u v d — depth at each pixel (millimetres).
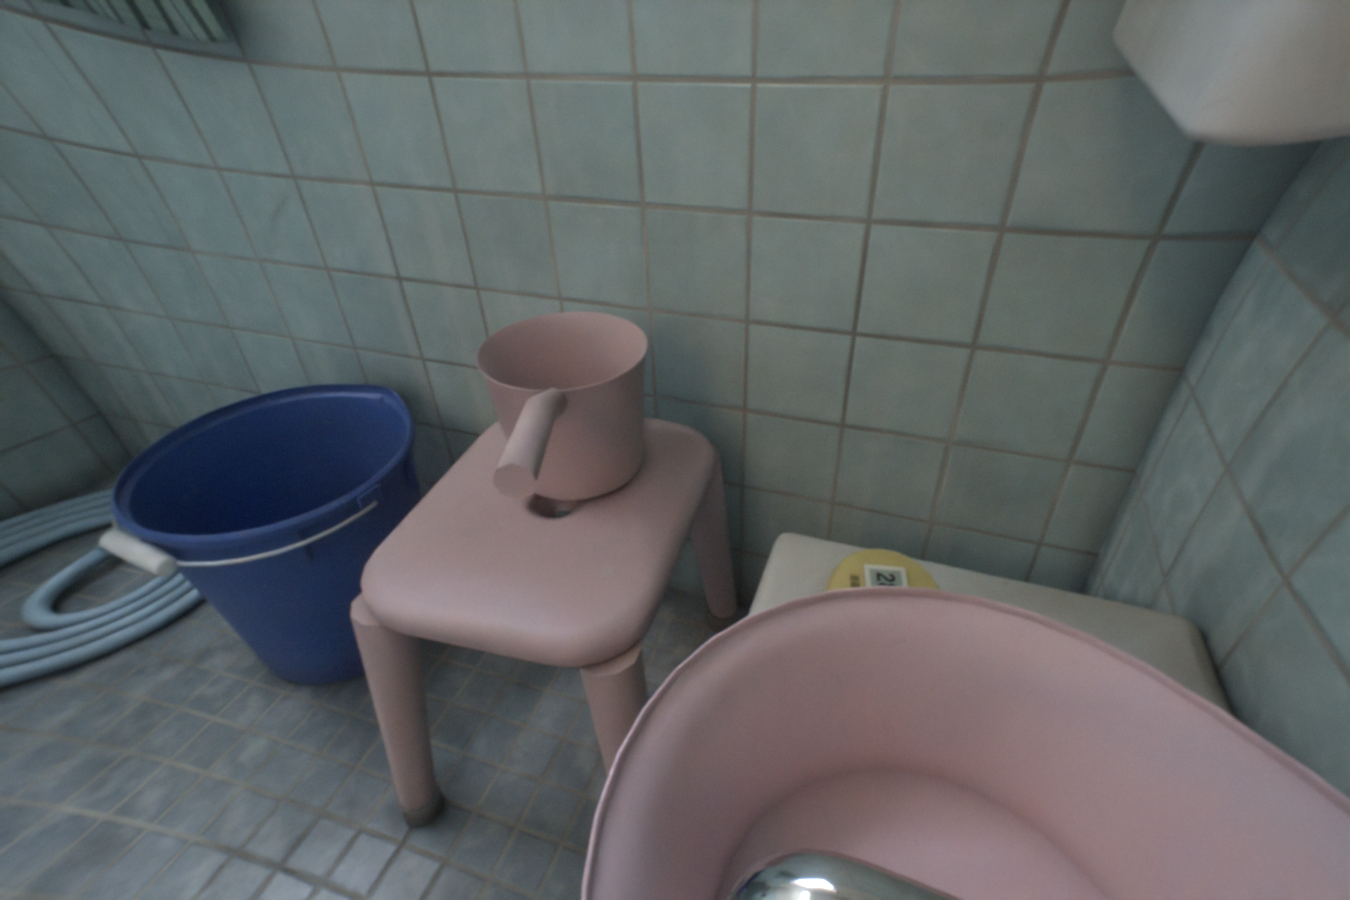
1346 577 376
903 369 690
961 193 585
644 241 708
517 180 719
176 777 811
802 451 788
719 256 690
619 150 665
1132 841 336
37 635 968
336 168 789
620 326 673
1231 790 303
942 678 374
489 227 763
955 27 526
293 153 798
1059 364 637
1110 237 568
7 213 1019
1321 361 429
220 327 1016
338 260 866
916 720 386
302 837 746
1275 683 410
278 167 817
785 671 364
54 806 805
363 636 593
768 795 381
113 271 1022
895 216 613
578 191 703
